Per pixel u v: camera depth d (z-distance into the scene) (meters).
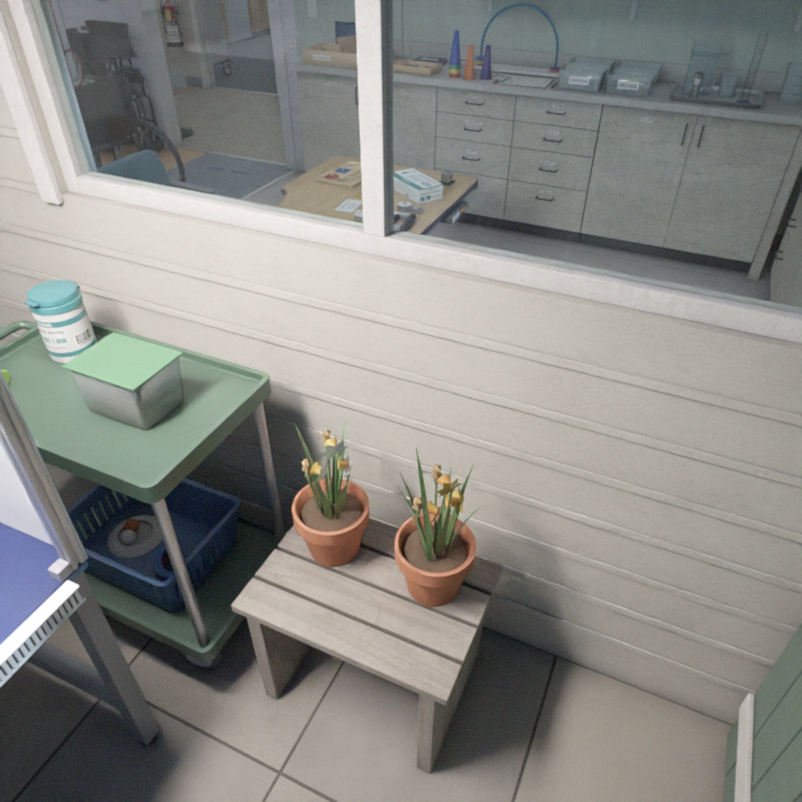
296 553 1.679
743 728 1.504
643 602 1.627
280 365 1.699
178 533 2.011
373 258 1.391
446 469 1.656
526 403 1.429
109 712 1.768
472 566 1.495
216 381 1.621
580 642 1.825
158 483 1.314
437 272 1.340
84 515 2.072
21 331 2.143
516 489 1.591
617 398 1.324
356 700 1.796
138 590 1.791
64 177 1.672
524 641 1.935
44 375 1.639
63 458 1.375
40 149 1.596
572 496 1.527
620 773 1.649
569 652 1.872
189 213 1.560
